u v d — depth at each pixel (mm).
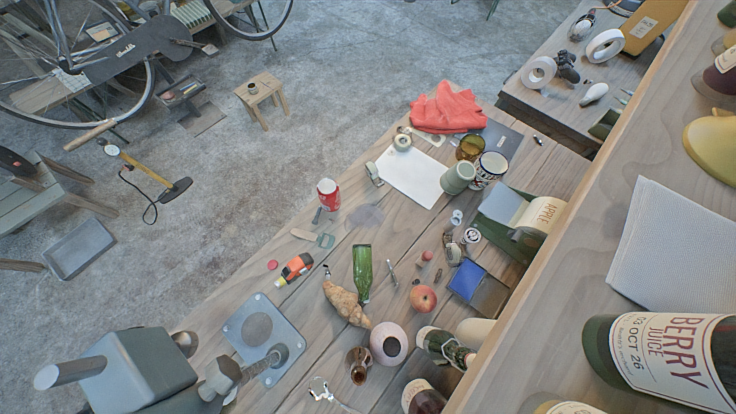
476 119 823
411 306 622
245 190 1701
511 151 806
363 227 706
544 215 600
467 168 680
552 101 915
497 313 610
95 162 1780
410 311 618
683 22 374
